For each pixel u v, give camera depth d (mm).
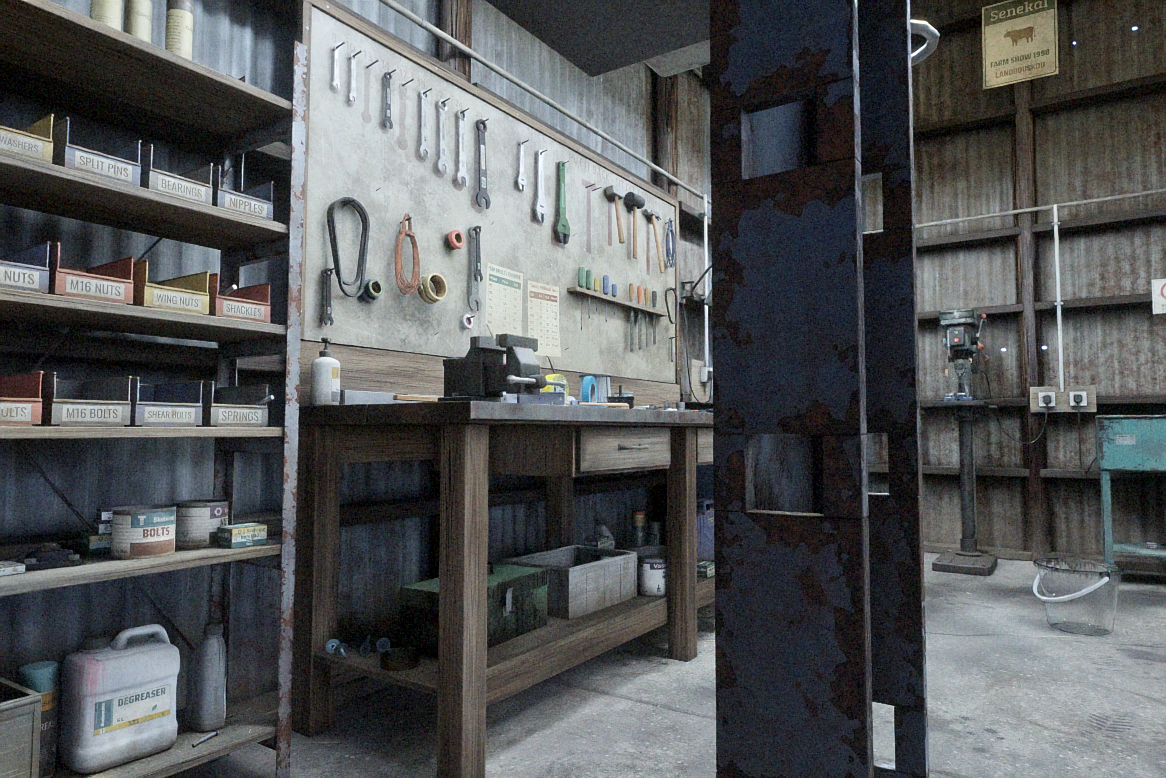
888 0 308
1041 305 4570
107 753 1438
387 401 2241
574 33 356
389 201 2338
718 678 238
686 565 2575
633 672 2449
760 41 241
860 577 215
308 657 1944
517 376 1729
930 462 5017
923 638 290
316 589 1956
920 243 4983
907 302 298
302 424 2040
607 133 3794
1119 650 2700
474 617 1670
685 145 4561
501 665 1863
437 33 2563
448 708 1653
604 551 2691
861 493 216
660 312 3736
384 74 2320
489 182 2745
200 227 1667
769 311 235
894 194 303
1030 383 4593
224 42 2077
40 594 1668
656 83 4174
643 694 2245
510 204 2843
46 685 1404
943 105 5085
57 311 1377
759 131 273
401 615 1975
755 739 231
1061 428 4609
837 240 224
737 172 243
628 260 3585
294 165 1735
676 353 3972
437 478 2623
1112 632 2942
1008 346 4807
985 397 4865
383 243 2313
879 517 300
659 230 3865
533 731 1968
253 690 2087
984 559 4327
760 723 230
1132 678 2395
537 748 1863
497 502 2757
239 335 1723
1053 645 2762
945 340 4478
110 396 1478
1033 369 4588
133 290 1499
